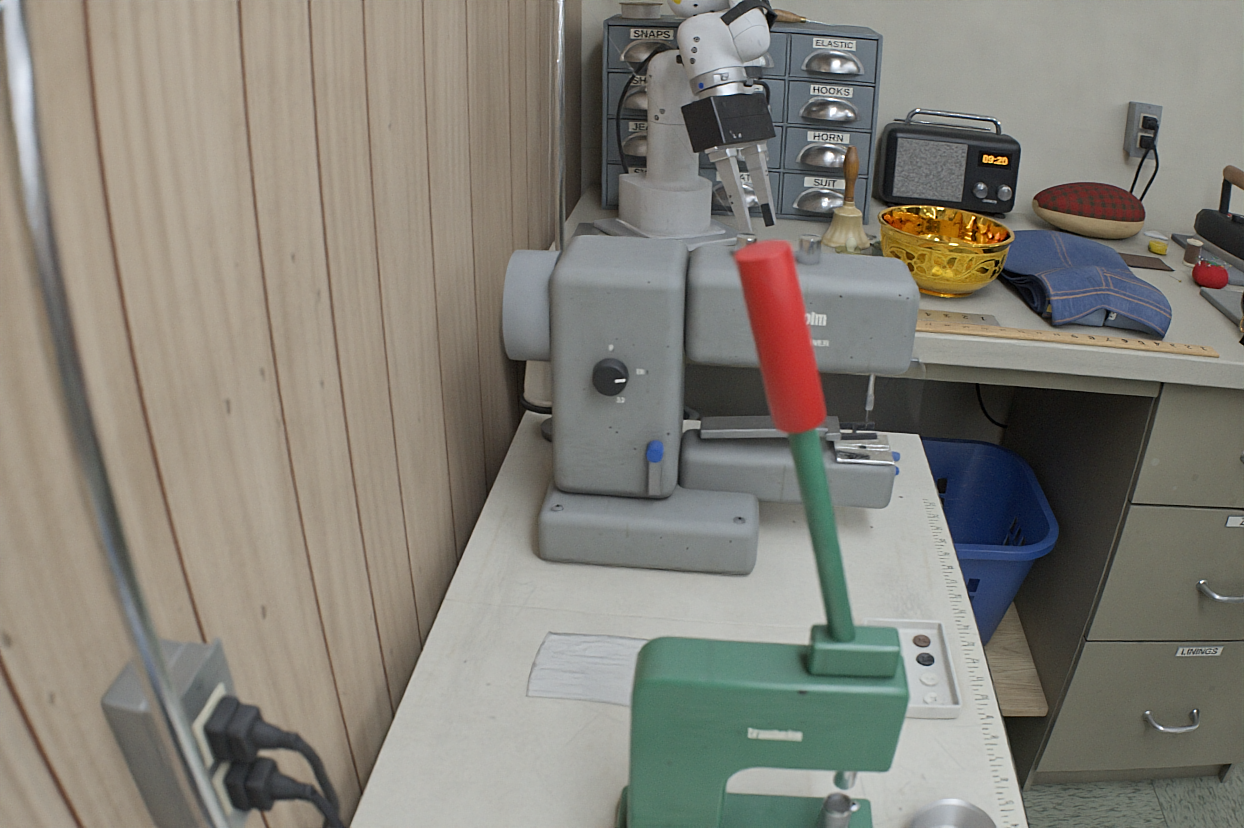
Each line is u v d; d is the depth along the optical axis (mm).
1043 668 1590
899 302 863
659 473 946
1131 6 1560
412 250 873
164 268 460
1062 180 1741
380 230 784
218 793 445
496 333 1240
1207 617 1368
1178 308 1314
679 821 620
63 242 372
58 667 379
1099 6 1572
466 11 968
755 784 721
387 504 852
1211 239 1569
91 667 406
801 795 709
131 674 429
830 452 985
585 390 923
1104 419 1413
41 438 367
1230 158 1661
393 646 883
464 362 1091
